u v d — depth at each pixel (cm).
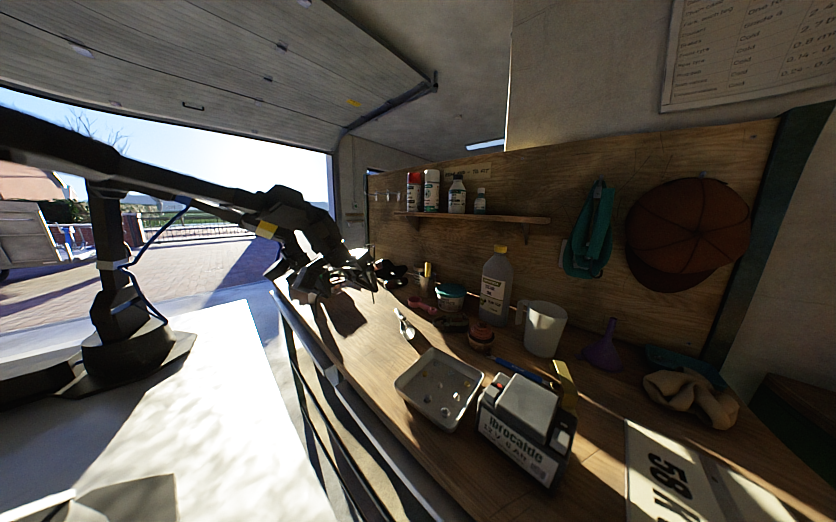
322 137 273.5
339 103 205.8
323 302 64.9
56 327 148.3
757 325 32.9
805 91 26.8
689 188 31.0
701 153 33.6
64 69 116.8
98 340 32.7
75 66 117.1
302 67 147.8
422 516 41.1
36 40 105.2
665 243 32.8
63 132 11.0
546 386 34.5
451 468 22.4
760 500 17.8
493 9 111.0
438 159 488.0
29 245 205.3
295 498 20.7
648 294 42.1
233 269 341.7
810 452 25.7
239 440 26.1
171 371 36.4
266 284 281.5
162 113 164.9
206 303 214.4
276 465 23.8
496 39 133.9
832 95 25.7
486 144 346.7
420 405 28.8
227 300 225.5
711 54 31.6
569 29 46.1
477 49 144.6
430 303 67.2
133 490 18.9
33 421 25.4
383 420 30.0
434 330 51.8
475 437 26.1
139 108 152.9
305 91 181.4
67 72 118.3
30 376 27.9
